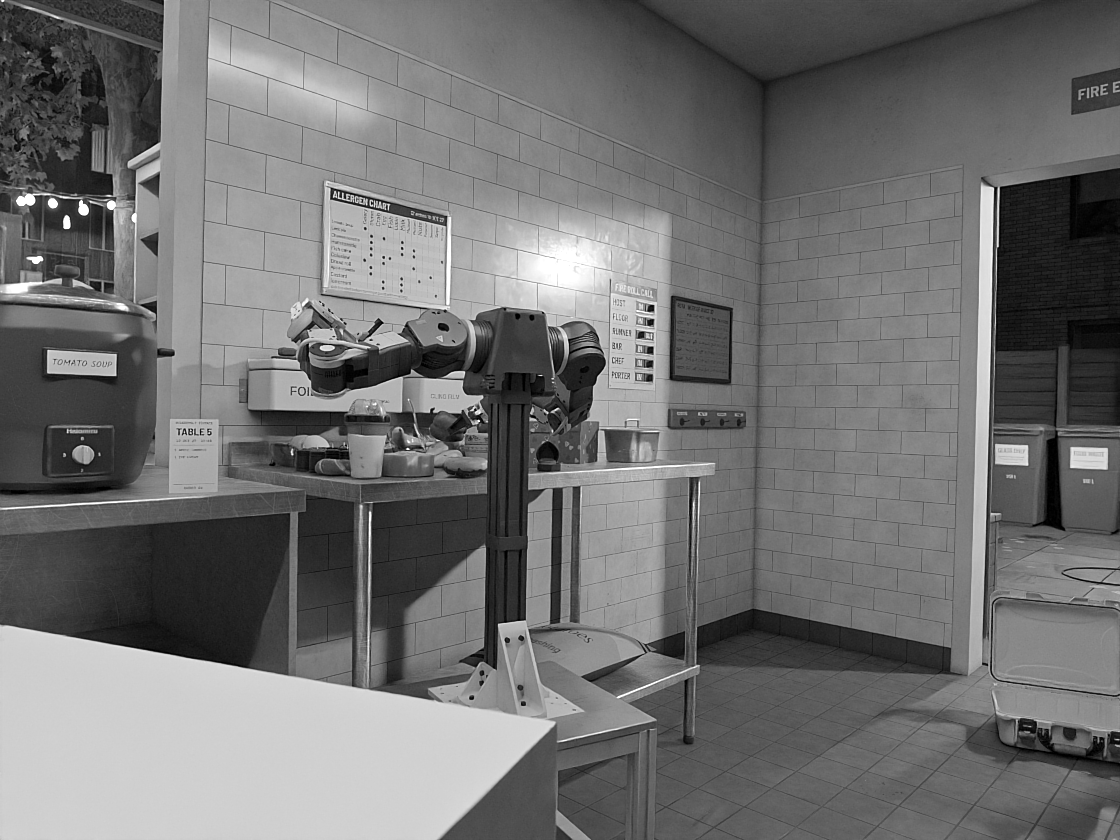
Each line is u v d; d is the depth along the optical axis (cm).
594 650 233.8
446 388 230.8
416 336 138.9
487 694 149.6
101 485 132.0
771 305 384.7
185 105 187.9
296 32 207.9
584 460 234.7
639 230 317.2
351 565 224.1
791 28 332.3
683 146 338.8
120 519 120.1
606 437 246.5
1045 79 304.1
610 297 304.5
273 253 204.9
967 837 196.1
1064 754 246.1
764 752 245.8
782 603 379.9
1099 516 739.4
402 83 232.8
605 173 301.1
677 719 271.8
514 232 267.3
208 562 168.1
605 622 307.2
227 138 195.3
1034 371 848.9
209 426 134.5
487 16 256.6
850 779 227.8
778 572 381.5
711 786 222.5
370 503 162.1
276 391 192.5
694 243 345.9
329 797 41.6
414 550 240.0
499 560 150.4
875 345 349.7
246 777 43.7
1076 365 821.9
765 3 312.5
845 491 358.9
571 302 288.8
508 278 265.8
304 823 38.9
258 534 152.3
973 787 223.3
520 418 152.0
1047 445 785.8
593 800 213.2
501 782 44.6
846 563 358.4
